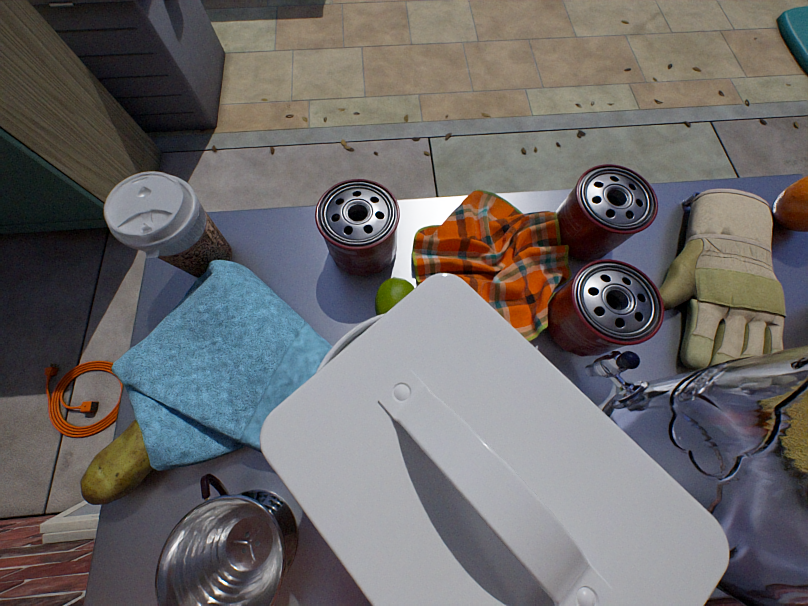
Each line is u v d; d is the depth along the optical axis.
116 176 1.338
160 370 0.358
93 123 1.249
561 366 0.416
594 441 0.203
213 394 0.355
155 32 1.268
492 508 0.153
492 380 0.214
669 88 1.819
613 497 0.193
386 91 1.784
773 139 1.716
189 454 0.344
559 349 0.423
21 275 1.414
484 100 1.772
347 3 2.015
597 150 1.678
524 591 0.178
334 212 0.384
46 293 1.390
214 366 0.363
